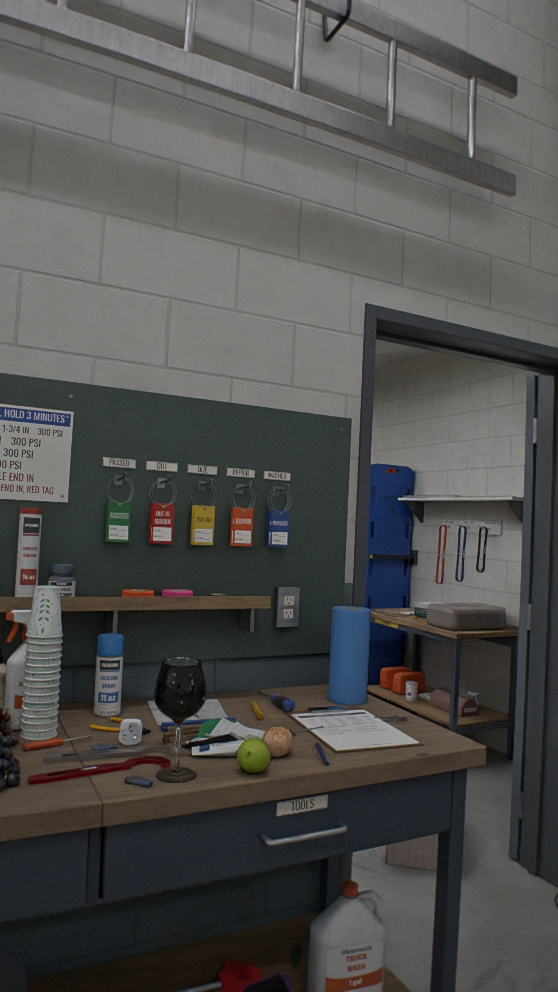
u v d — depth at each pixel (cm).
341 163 218.8
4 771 120.4
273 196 207.1
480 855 284.3
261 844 132.9
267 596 189.5
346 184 219.5
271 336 205.8
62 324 177.5
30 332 173.8
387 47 228.7
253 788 129.1
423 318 231.8
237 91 187.9
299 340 210.2
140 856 121.8
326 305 215.0
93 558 177.8
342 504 213.5
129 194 186.4
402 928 229.1
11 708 150.6
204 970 173.6
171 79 192.7
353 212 220.5
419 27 235.5
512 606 421.1
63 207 178.1
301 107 197.4
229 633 195.0
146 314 188.0
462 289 241.3
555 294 263.5
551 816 264.6
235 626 195.9
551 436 276.9
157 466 186.1
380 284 224.8
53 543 173.3
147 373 187.8
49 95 176.9
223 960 173.8
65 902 115.5
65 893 115.6
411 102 232.8
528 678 284.2
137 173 187.6
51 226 176.6
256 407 200.5
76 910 175.5
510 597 423.2
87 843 117.6
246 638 197.4
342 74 219.9
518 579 418.3
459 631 395.9
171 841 124.5
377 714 179.6
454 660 388.8
